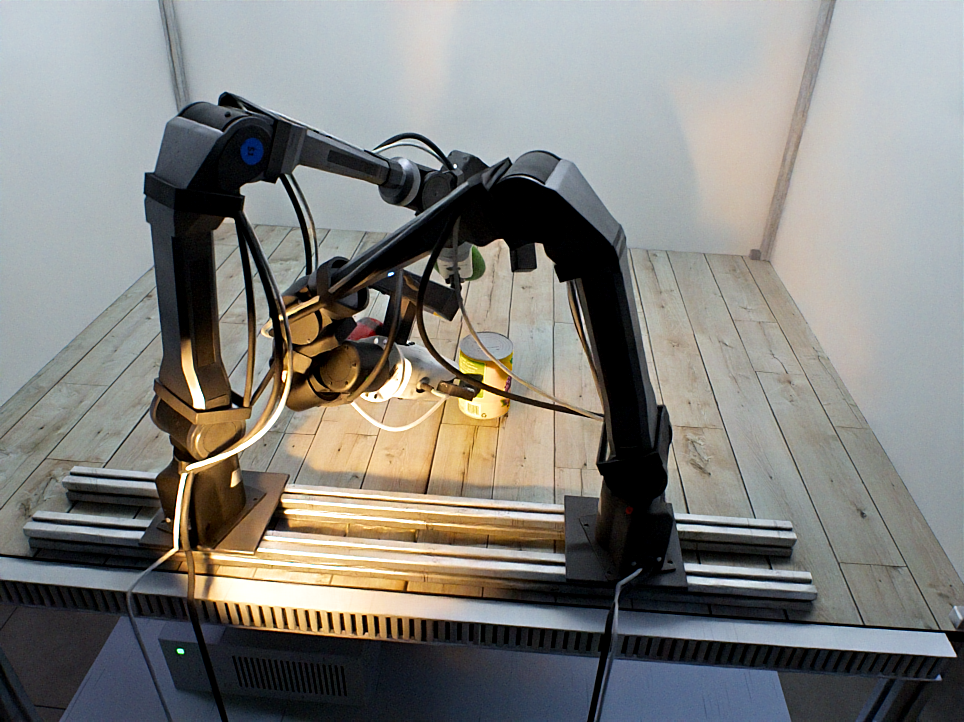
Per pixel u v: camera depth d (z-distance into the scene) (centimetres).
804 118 138.4
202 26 138.4
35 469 90.4
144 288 132.7
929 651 73.3
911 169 98.3
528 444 98.9
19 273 102.8
